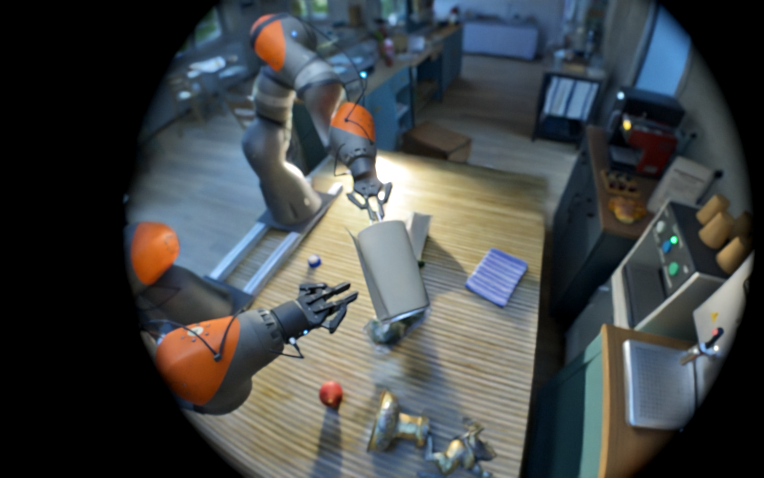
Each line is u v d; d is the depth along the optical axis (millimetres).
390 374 838
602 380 730
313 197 1275
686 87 1373
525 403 776
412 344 905
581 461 688
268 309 984
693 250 688
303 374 829
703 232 714
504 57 6075
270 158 1000
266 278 1060
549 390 1173
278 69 748
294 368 841
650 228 936
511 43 5740
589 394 794
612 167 1328
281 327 469
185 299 760
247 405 751
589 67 2829
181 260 2048
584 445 710
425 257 1157
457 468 664
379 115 2412
